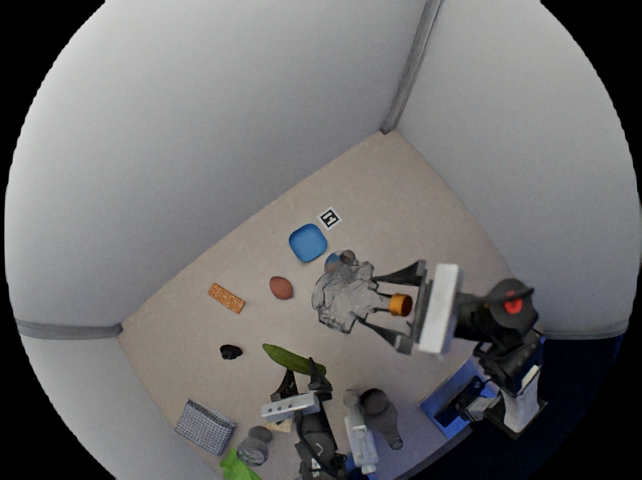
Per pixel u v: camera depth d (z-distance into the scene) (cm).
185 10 20.2
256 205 81.0
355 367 74.7
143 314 77.2
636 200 17.7
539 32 24.2
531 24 24.4
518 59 35.2
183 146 41.1
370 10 37.6
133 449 41.4
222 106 39.8
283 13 29.8
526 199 58.7
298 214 85.5
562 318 62.8
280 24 31.5
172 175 44.9
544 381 152.2
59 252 32.7
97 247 42.0
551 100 34.5
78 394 37.3
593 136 28.2
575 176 39.1
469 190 79.5
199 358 74.5
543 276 65.9
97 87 20.0
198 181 52.2
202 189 55.5
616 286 33.3
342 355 75.6
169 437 61.2
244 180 64.7
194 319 77.4
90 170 28.8
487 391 70.0
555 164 43.5
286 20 31.4
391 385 73.1
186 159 44.3
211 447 60.8
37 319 33.1
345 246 83.2
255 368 74.3
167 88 29.2
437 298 25.2
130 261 55.3
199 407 66.9
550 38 22.6
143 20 17.2
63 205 27.8
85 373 47.1
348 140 84.4
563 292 58.8
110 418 43.6
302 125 60.8
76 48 11.5
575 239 47.1
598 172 31.3
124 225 44.6
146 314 77.2
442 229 84.6
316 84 50.3
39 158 17.9
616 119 15.9
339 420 70.4
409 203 86.6
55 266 33.4
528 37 28.2
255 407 71.2
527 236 65.4
